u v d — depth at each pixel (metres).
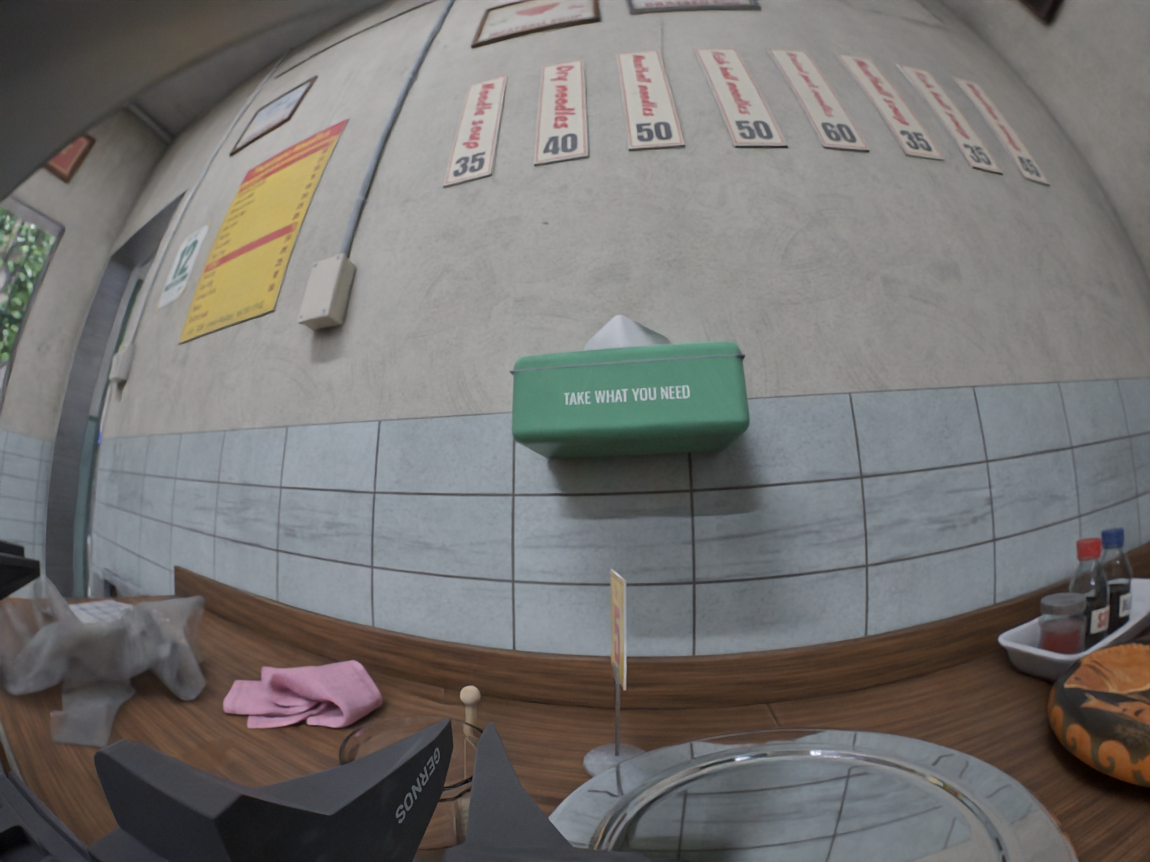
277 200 0.735
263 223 0.723
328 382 0.553
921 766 0.154
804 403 0.415
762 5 0.630
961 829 0.088
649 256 0.497
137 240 1.135
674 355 0.338
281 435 0.551
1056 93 0.368
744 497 0.405
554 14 0.728
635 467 0.436
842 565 0.364
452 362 0.514
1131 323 0.297
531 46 0.702
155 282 0.853
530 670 0.386
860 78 0.515
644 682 0.362
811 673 0.328
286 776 0.180
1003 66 0.470
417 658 0.411
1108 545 0.196
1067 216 0.368
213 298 0.701
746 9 0.630
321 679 0.295
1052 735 0.112
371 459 0.504
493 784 0.058
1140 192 0.249
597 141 0.570
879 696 0.283
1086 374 0.318
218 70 1.152
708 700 0.343
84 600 0.322
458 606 0.434
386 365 0.536
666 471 0.428
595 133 0.576
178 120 1.321
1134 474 0.256
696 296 0.471
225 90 1.281
